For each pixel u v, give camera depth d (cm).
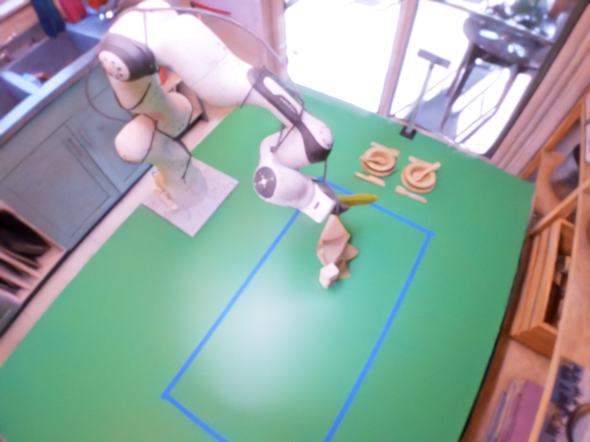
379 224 111.0
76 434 78.2
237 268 104.1
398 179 120.4
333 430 79.7
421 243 106.9
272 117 138.6
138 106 74.8
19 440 76.1
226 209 115.5
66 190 157.7
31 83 129.6
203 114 231.4
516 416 82.9
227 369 88.5
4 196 127.3
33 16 147.2
